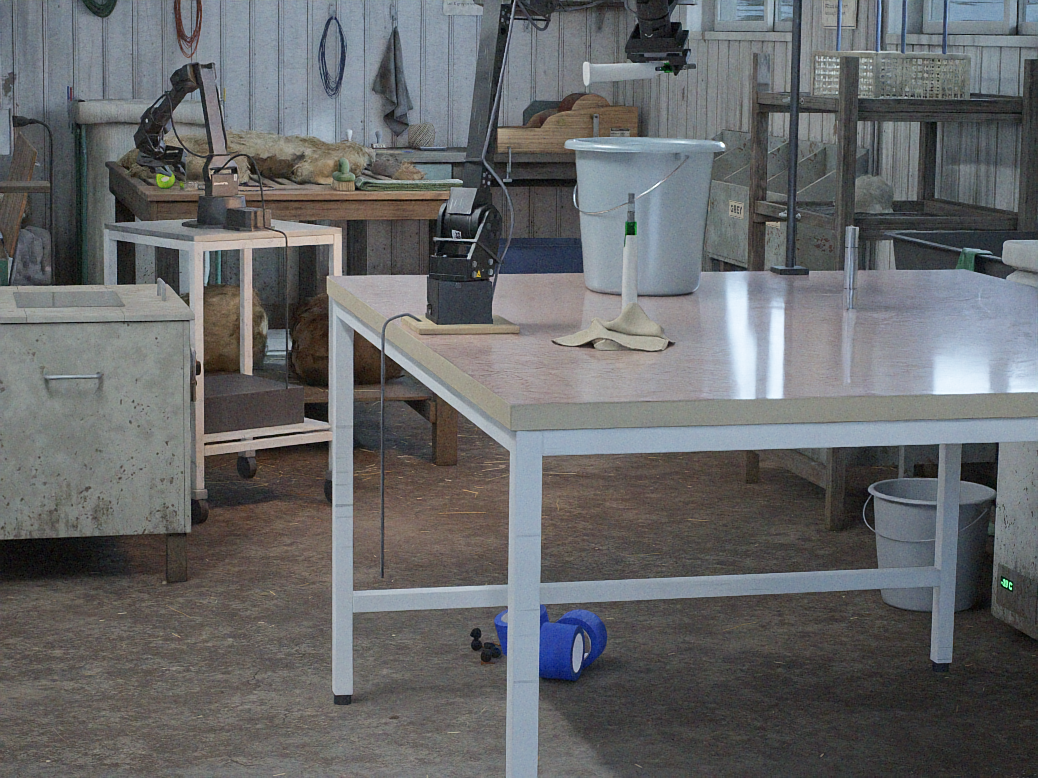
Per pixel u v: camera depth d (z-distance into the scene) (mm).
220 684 4625
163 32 9541
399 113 9762
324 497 6488
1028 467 4923
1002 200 6449
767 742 4296
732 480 6818
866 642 5015
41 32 9425
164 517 5430
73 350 5320
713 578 4647
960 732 4371
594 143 4089
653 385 3096
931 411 3057
